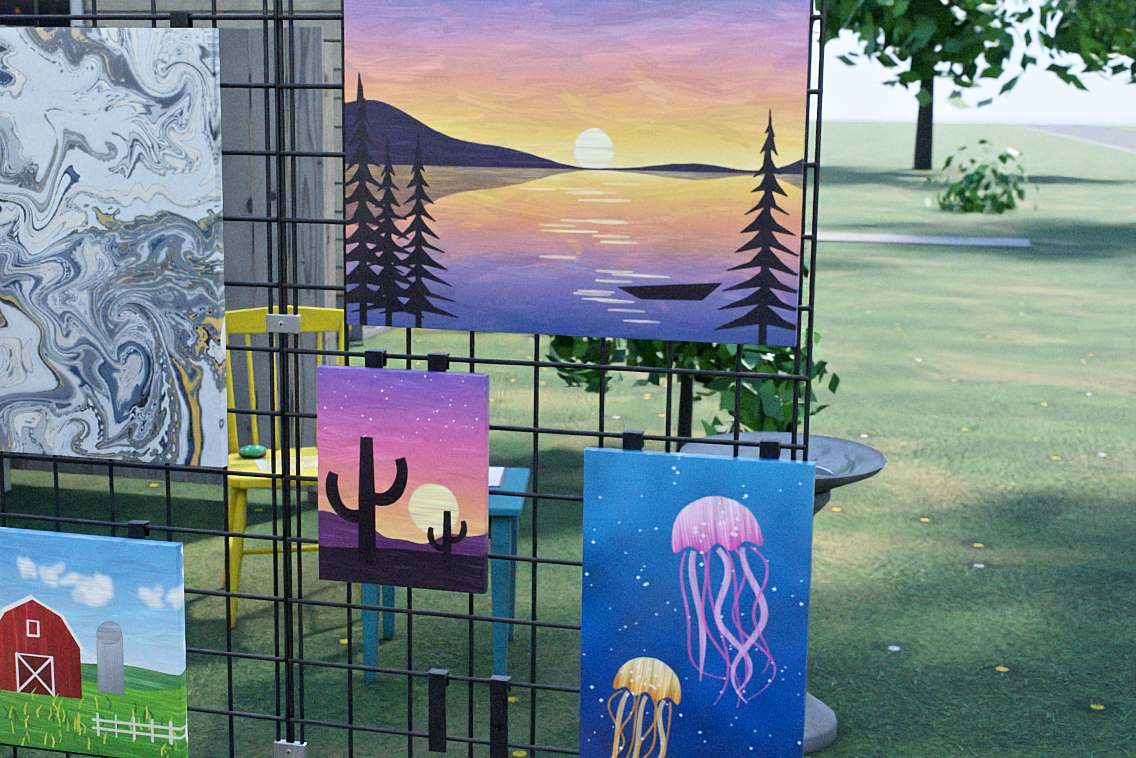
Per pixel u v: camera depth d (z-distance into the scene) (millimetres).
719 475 1699
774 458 1700
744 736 1739
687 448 3855
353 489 1806
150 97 1788
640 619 1747
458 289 1735
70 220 1838
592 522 1743
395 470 1789
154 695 1914
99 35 1791
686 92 1640
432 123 1712
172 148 1792
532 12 1666
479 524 1775
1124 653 4484
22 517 1946
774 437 4018
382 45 1712
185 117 1782
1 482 1952
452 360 1776
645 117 1655
